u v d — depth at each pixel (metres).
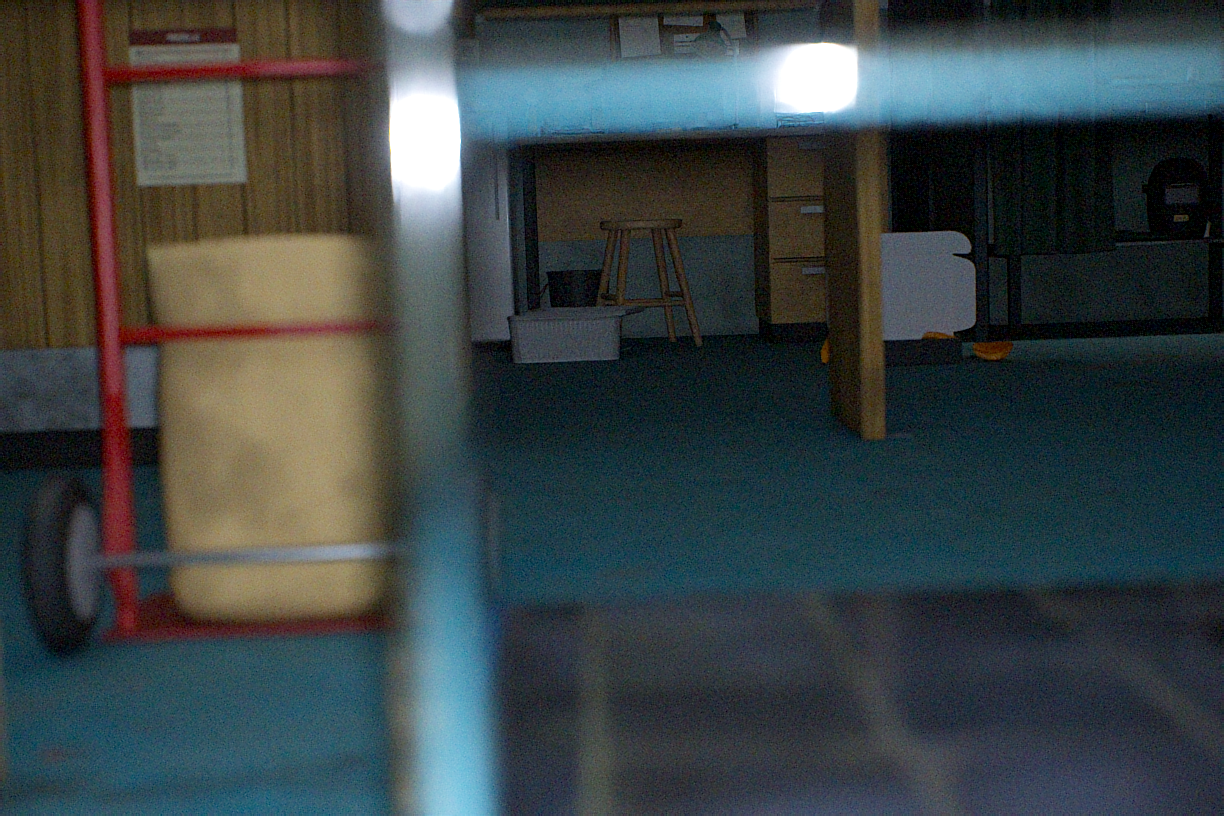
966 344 6.460
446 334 0.585
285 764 1.668
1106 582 1.466
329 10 3.758
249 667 2.043
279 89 3.772
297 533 2.197
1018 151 5.787
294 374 2.190
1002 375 5.236
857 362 3.901
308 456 2.199
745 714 1.115
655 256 7.407
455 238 0.584
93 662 2.094
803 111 6.964
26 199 3.784
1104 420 4.074
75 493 2.106
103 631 2.256
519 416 4.580
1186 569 2.407
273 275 2.208
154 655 2.118
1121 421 4.045
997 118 5.784
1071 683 1.162
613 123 6.767
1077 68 0.582
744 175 7.321
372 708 1.850
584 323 6.295
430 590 0.593
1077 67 0.582
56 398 3.819
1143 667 1.196
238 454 2.191
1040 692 1.143
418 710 0.601
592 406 4.763
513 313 6.861
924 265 5.888
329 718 1.818
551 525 2.922
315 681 1.969
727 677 1.205
